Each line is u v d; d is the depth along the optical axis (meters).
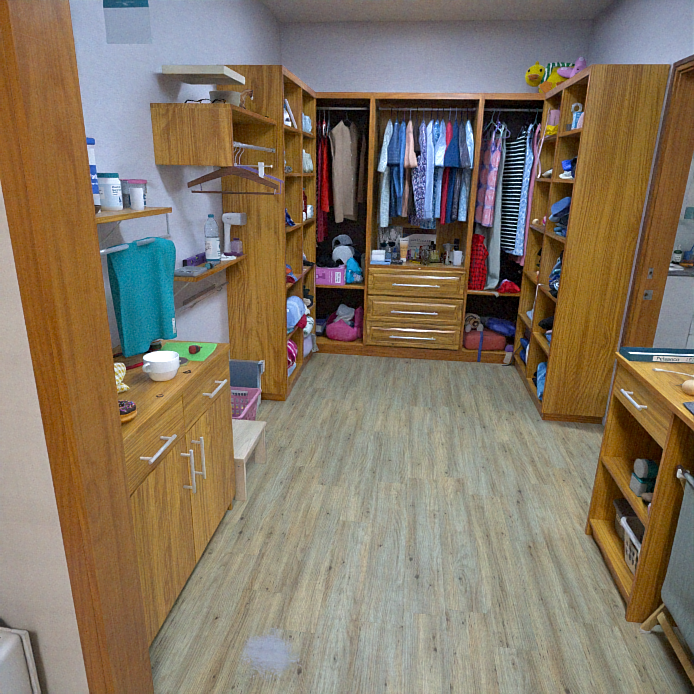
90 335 1.144
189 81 2.671
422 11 4.054
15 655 1.209
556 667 1.742
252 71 3.065
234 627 1.867
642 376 1.887
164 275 2.047
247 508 2.525
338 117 4.585
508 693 1.651
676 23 2.767
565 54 4.246
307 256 4.442
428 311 4.440
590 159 2.982
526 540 2.346
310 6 3.991
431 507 2.564
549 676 1.710
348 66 4.464
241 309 3.518
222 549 2.249
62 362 1.059
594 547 2.311
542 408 3.463
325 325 5.053
